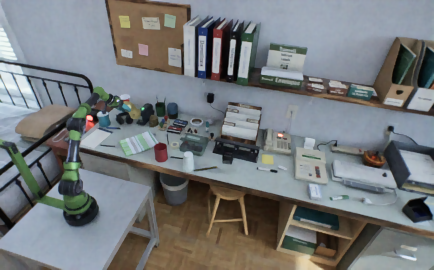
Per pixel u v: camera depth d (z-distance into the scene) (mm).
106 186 1526
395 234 1372
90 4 1733
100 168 1758
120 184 1544
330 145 1786
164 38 1717
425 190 1487
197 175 1518
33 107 2489
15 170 1722
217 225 2091
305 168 1548
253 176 1529
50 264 1149
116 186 1530
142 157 1615
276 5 1434
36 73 2251
